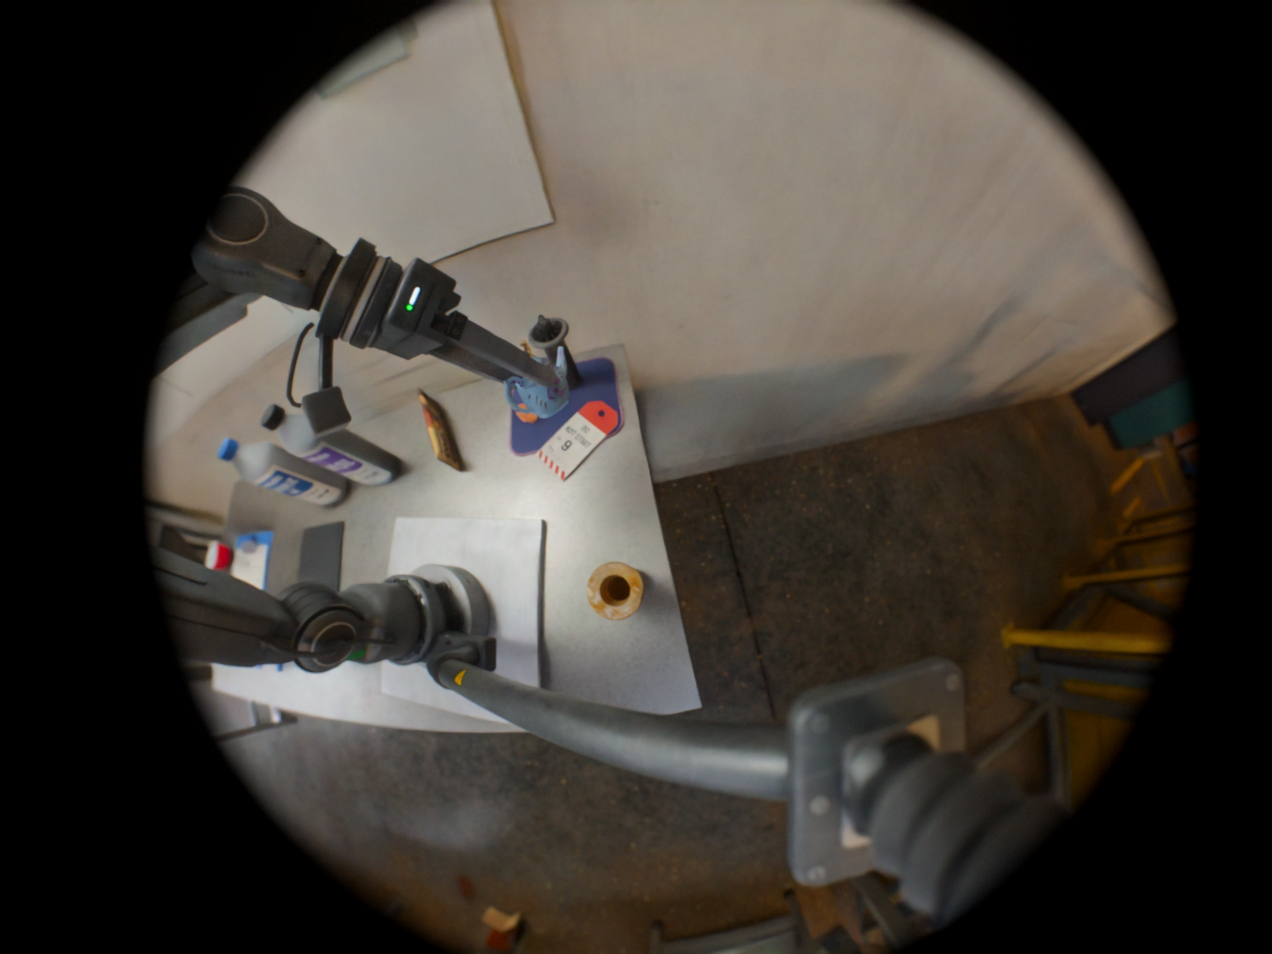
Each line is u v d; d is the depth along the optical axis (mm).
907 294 508
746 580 1225
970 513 1301
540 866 730
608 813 860
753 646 1127
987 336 690
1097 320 606
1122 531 1181
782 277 449
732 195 304
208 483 380
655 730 93
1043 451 1445
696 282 436
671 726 93
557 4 89
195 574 68
